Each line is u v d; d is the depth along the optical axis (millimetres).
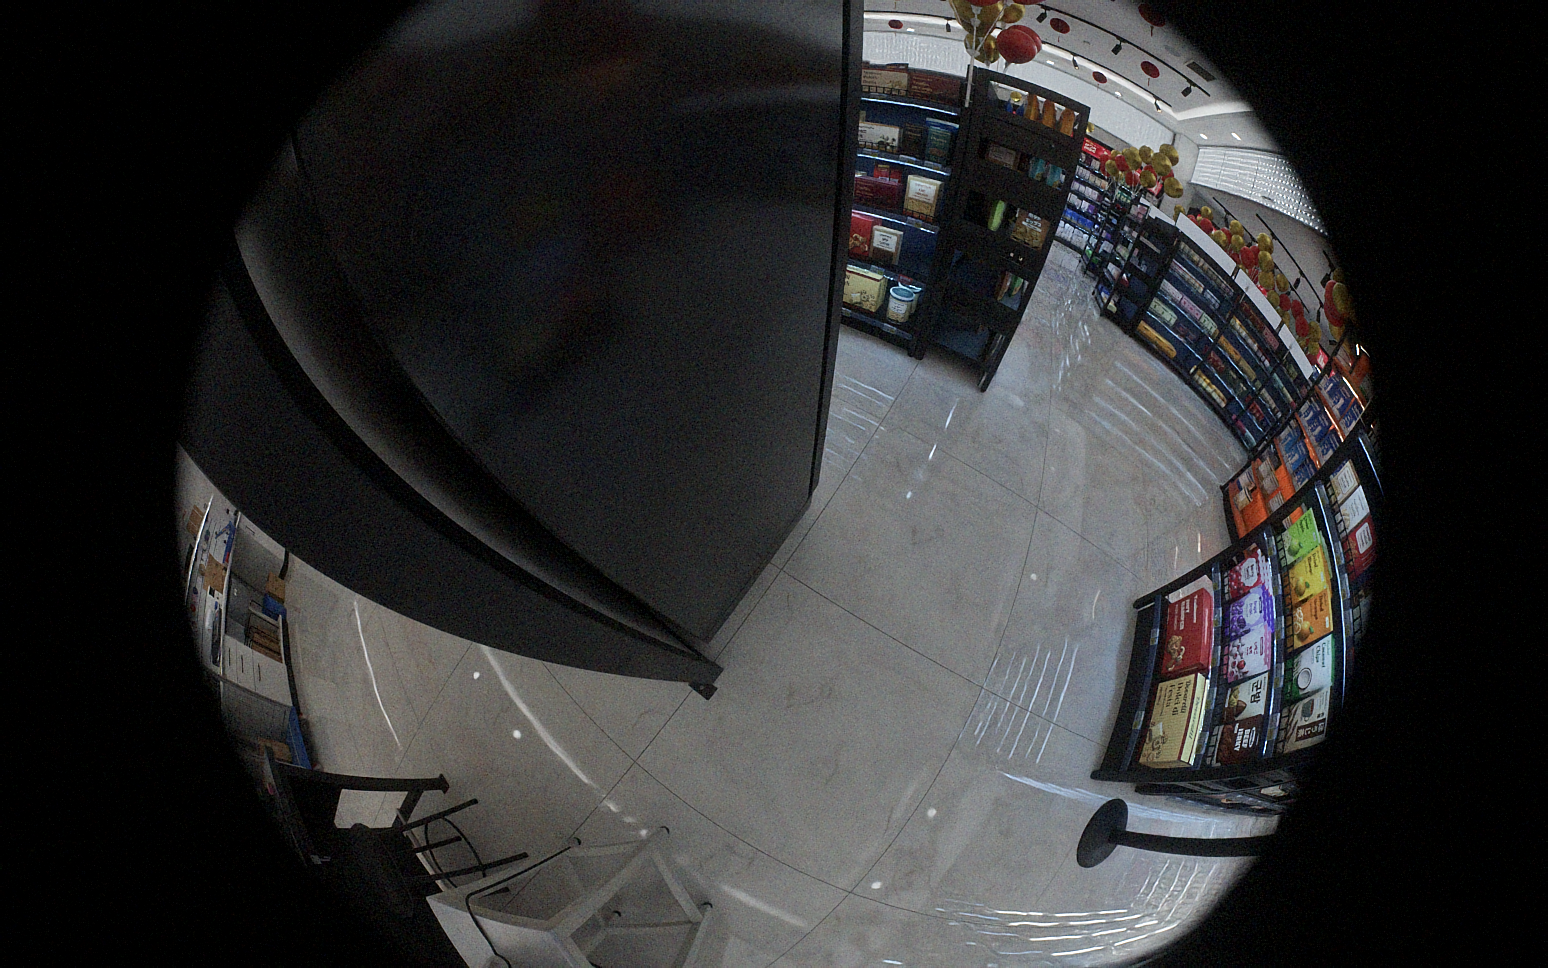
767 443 650
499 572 174
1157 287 1653
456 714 780
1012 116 558
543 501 273
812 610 1070
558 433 257
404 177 53
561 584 366
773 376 540
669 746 838
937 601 1067
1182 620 627
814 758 824
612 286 229
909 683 931
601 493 339
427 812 475
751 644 1015
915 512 1246
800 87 216
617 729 854
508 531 339
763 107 211
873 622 1042
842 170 375
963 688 905
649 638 472
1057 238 4009
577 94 99
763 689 941
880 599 1081
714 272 314
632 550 436
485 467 205
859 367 1676
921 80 630
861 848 648
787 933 463
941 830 651
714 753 832
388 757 547
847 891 558
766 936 455
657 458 396
